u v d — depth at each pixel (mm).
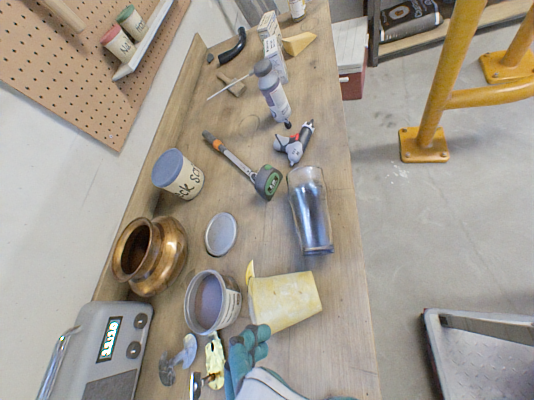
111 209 579
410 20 1455
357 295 353
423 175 1168
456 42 714
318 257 407
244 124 682
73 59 513
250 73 501
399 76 1525
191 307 409
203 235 551
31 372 399
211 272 422
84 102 526
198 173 623
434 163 1171
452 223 1018
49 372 336
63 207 480
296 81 667
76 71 517
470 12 633
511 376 660
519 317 708
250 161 597
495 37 1343
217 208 572
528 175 972
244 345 183
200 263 516
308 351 348
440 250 993
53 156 473
